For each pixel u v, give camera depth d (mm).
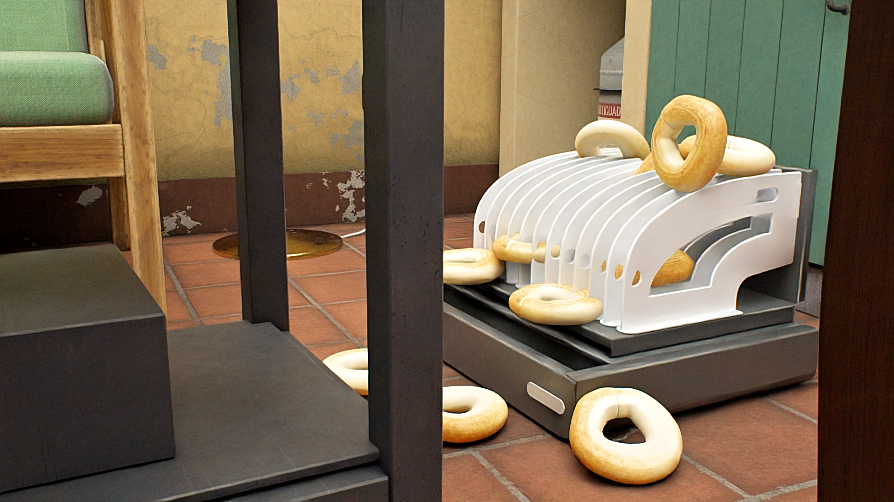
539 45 2178
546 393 930
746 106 1445
